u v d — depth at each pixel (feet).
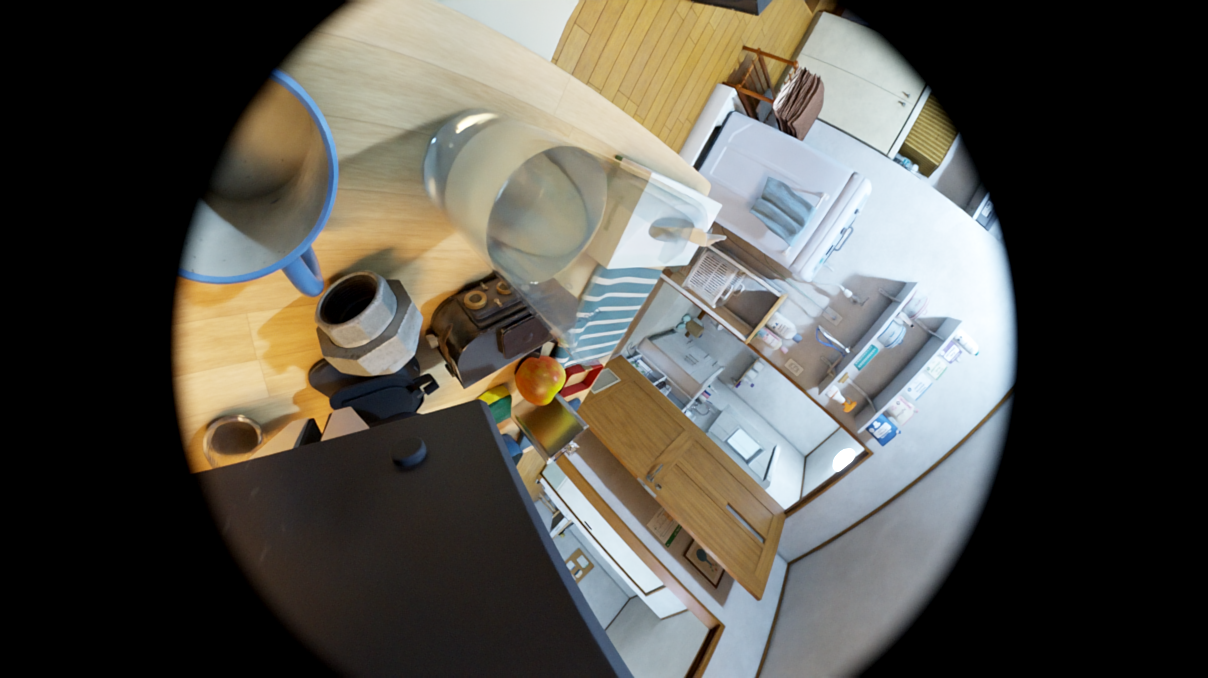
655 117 3.982
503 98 0.623
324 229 0.539
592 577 15.675
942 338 3.995
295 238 0.328
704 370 10.365
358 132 0.469
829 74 4.582
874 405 5.156
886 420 4.991
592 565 16.226
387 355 0.612
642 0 2.492
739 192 4.787
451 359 0.895
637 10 2.564
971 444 3.954
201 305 0.404
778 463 10.680
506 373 1.458
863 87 4.259
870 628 3.229
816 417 11.542
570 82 0.699
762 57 3.947
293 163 0.404
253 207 0.368
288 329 0.598
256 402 0.617
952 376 4.330
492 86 0.586
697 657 4.588
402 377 0.839
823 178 3.941
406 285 0.787
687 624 8.411
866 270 5.170
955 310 4.162
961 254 3.918
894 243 4.727
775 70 4.968
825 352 5.946
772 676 4.000
